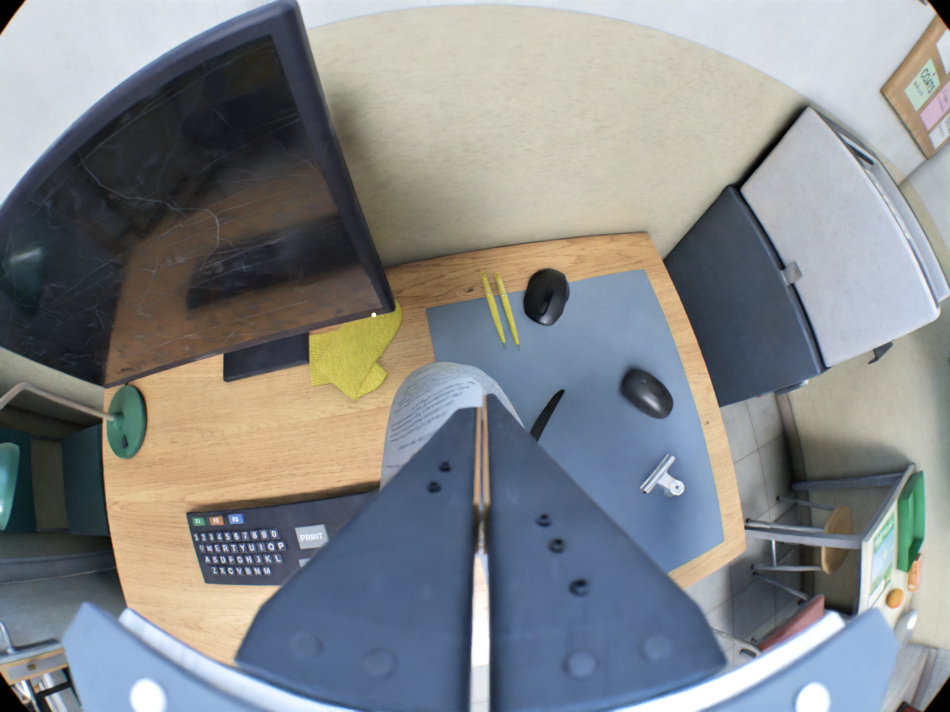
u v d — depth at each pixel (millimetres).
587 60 254
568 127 349
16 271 80
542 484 75
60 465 610
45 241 87
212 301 240
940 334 360
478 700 846
